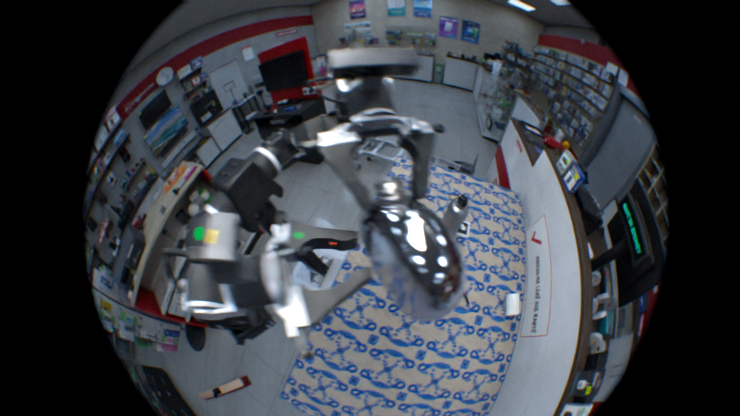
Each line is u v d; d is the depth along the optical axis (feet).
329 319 1.788
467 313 1.720
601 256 0.824
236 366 2.988
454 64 10.904
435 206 2.532
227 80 7.332
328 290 0.523
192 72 4.146
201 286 0.375
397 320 1.759
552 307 1.188
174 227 2.789
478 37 8.195
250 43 6.872
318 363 1.500
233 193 0.970
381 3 7.870
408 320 1.751
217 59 5.418
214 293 0.404
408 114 9.266
